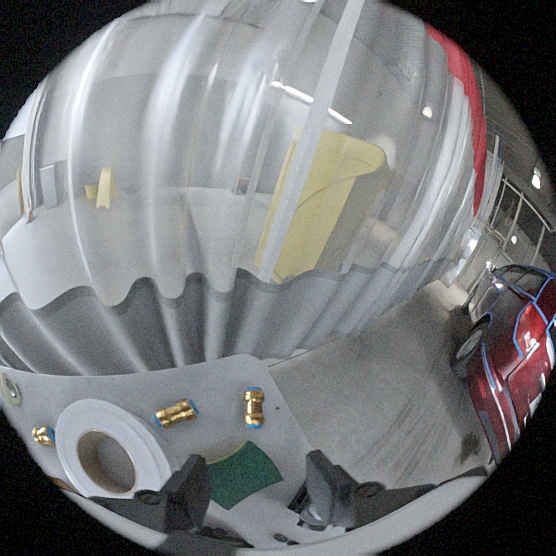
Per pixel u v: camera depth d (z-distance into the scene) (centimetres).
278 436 18.7
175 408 16.5
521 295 43.5
